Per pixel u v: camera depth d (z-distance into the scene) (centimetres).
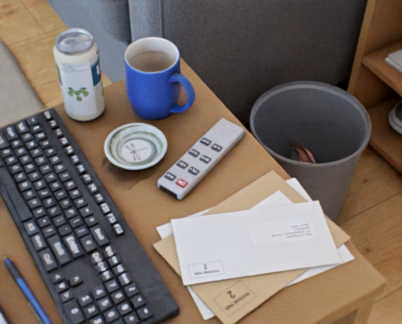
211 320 94.7
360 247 156.8
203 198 108.1
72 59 107.8
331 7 156.3
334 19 159.5
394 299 148.5
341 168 140.6
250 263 99.7
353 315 103.8
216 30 140.5
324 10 155.7
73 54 107.5
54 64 195.4
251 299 96.3
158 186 108.8
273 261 100.0
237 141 115.1
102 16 152.4
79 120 117.5
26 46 200.1
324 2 153.8
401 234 159.2
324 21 158.3
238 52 148.5
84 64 108.7
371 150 175.6
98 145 115.1
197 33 138.4
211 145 112.9
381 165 172.4
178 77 111.3
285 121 159.0
